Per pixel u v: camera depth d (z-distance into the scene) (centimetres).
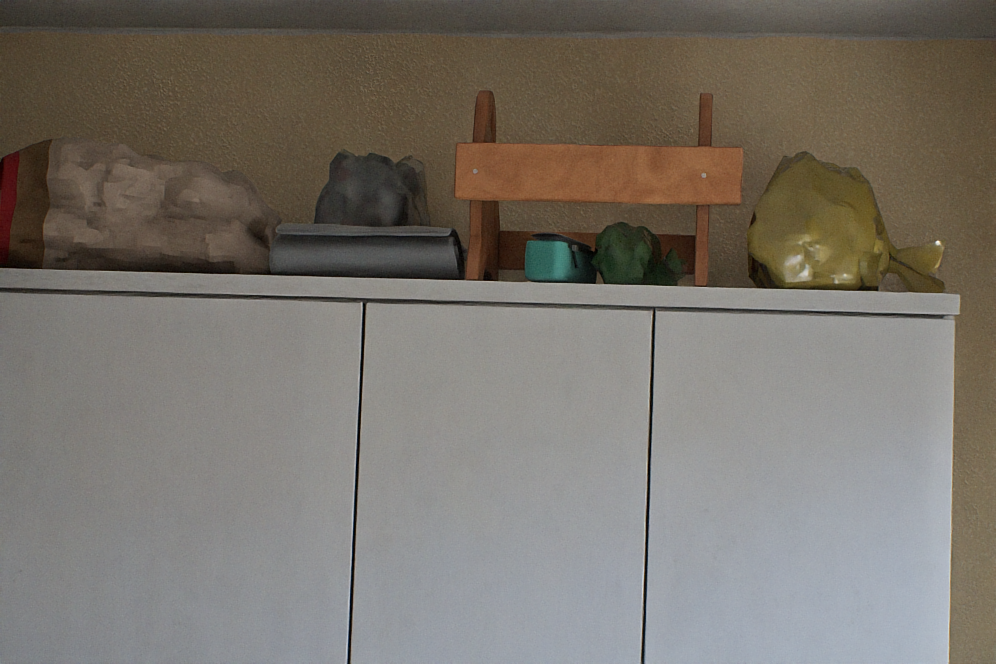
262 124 264.6
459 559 222.2
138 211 233.7
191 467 227.5
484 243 230.3
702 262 222.0
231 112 265.3
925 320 217.1
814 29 252.5
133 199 232.5
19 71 270.2
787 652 216.1
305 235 228.7
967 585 246.3
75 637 227.7
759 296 219.6
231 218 233.8
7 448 230.9
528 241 223.7
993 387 247.9
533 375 222.8
